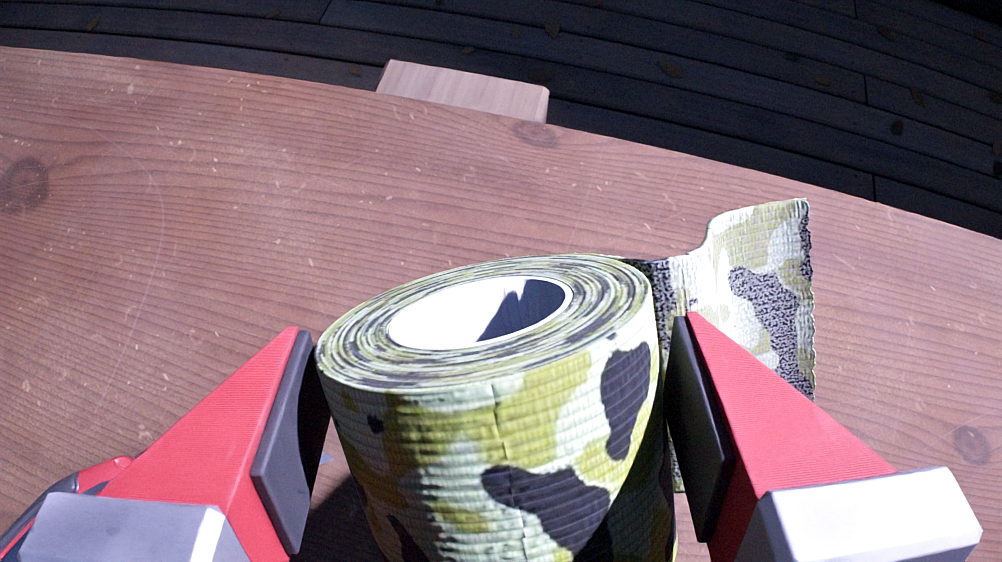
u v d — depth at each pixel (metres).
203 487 0.077
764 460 0.077
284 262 0.249
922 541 0.061
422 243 0.253
